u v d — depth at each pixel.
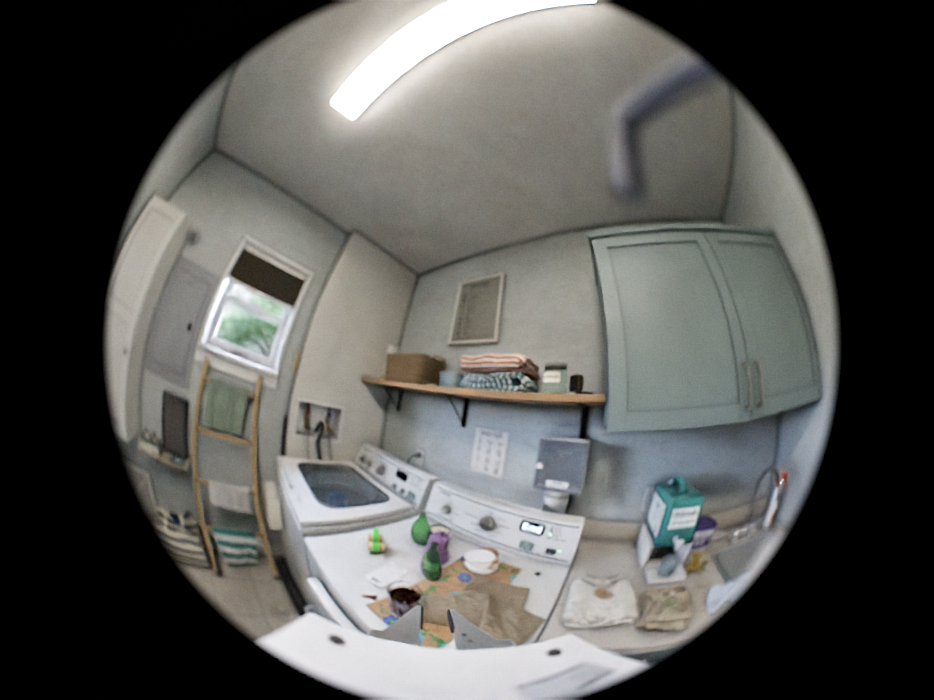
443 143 0.717
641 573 0.238
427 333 1.557
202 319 0.500
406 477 0.950
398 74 0.313
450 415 1.206
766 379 0.179
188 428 0.337
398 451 1.342
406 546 0.497
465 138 0.685
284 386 0.978
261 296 0.872
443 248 1.524
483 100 0.481
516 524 0.598
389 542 0.494
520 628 0.159
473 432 1.087
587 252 1.042
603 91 0.291
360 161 0.783
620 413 0.480
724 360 0.314
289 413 0.955
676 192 0.575
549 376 0.739
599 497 0.637
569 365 0.928
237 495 0.442
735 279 0.303
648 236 0.551
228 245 0.594
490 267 1.425
